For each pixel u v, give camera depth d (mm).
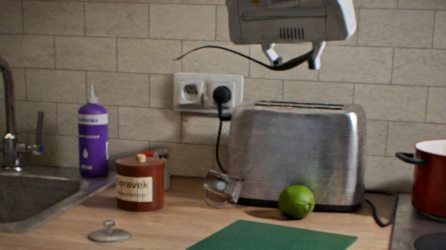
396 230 1334
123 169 1421
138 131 1741
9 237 1259
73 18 1710
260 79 1648
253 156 1467
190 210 1455
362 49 1584
